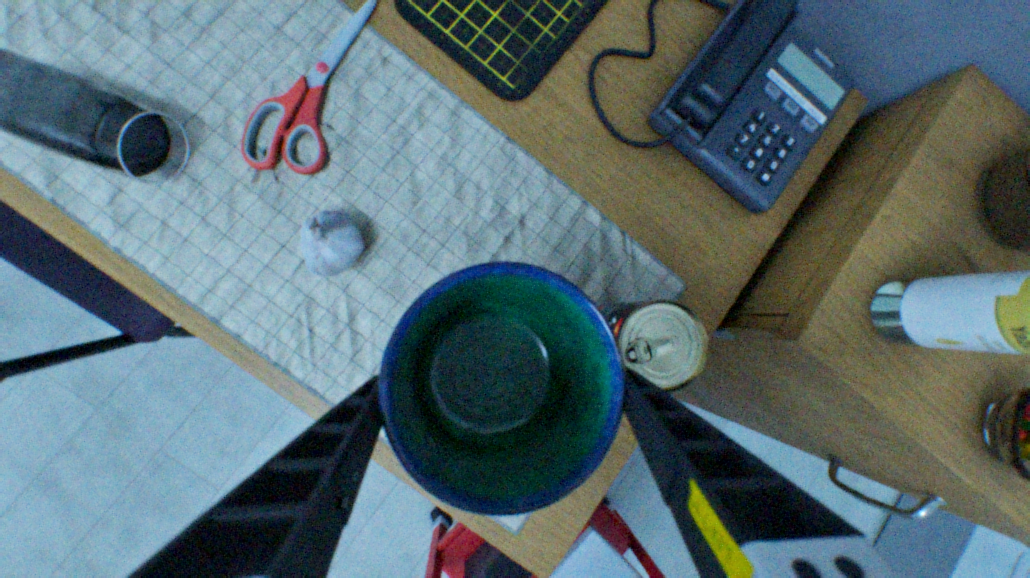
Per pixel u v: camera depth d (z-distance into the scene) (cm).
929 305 29.4
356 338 36.1
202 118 35.2
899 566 117.8
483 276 13.4
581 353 16.3
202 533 7.7
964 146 36.5
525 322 20.7
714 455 10.3
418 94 38.2
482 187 38.6
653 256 40.9
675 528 117.6
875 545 126.0
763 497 9.0
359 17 37.0
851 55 44.5
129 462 97.8
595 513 92.1
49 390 96.1
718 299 41.9
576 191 40.2
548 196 39.6
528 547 37.6
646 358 29.0
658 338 29.2
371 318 36.4
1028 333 24.4
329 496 8.8
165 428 99.3
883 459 46.6
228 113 35.5
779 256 43.3
